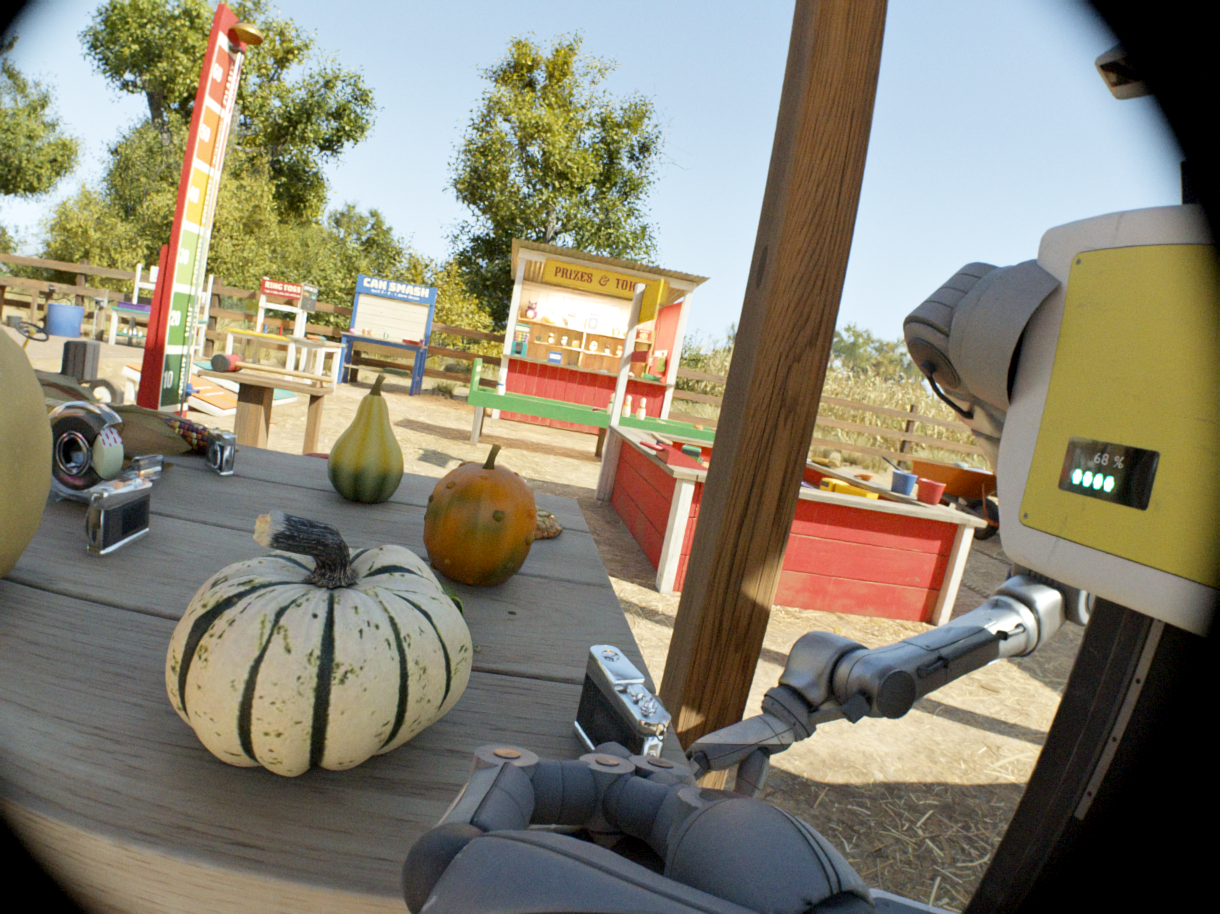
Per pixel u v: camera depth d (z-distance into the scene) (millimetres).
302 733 178
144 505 368
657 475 2984
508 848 91
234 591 195
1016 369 461
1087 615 624
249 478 569
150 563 339
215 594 194
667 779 146
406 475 700
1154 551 320
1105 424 364
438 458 4502
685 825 109
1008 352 436
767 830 90
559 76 16744
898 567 2568
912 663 571
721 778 827
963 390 549
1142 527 330
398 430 5510
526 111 13756
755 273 810
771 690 636
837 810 1226
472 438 5398
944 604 2561
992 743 1581
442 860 94
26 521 251
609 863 87
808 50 729
